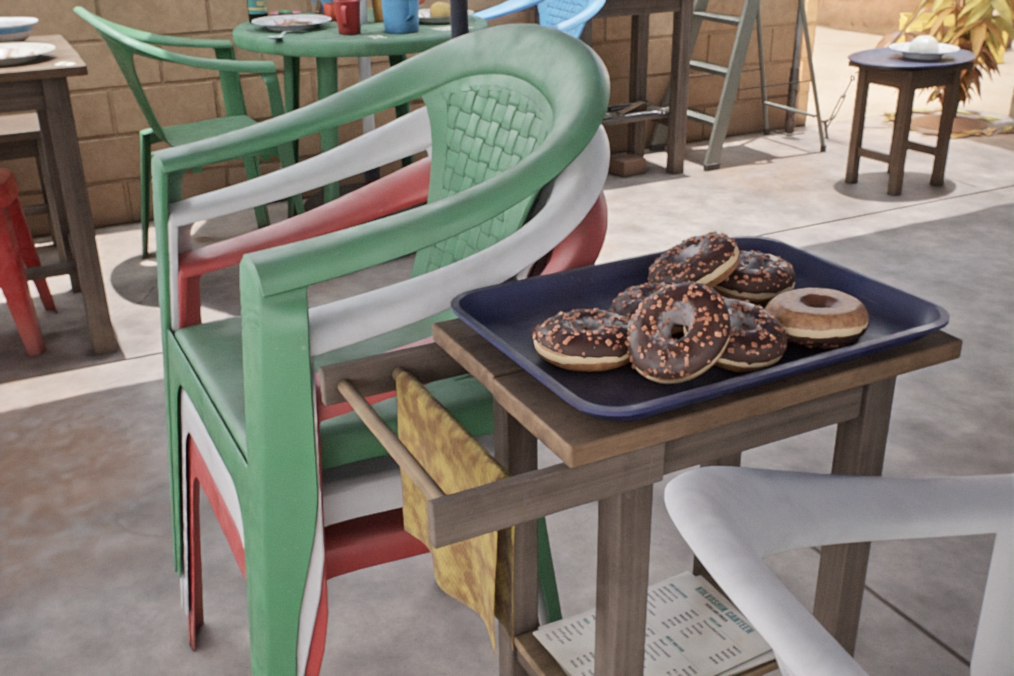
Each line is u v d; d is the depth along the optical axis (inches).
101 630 68.61
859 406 38.45
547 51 50.54
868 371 36.43
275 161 155.28
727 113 168.69
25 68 95.66
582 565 74.32
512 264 43.27
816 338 36.69
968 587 71.47
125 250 138.38
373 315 41.46
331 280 127.12
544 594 55.03
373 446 47.13
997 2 181.04
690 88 184.26
